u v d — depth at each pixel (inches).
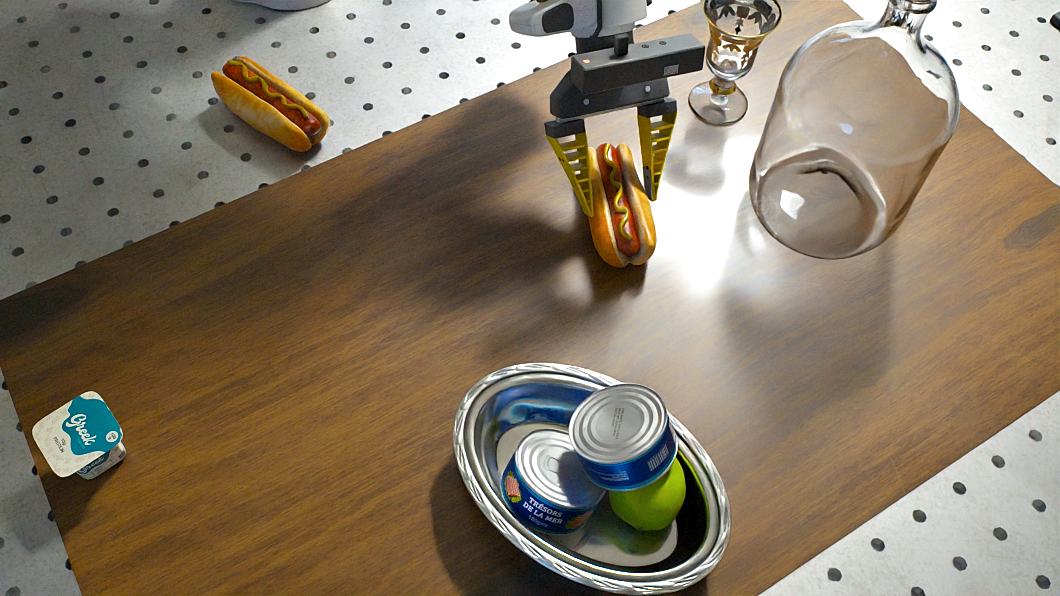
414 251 38.99
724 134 42.86
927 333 37.37
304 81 44.14
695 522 32.22
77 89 43.57
